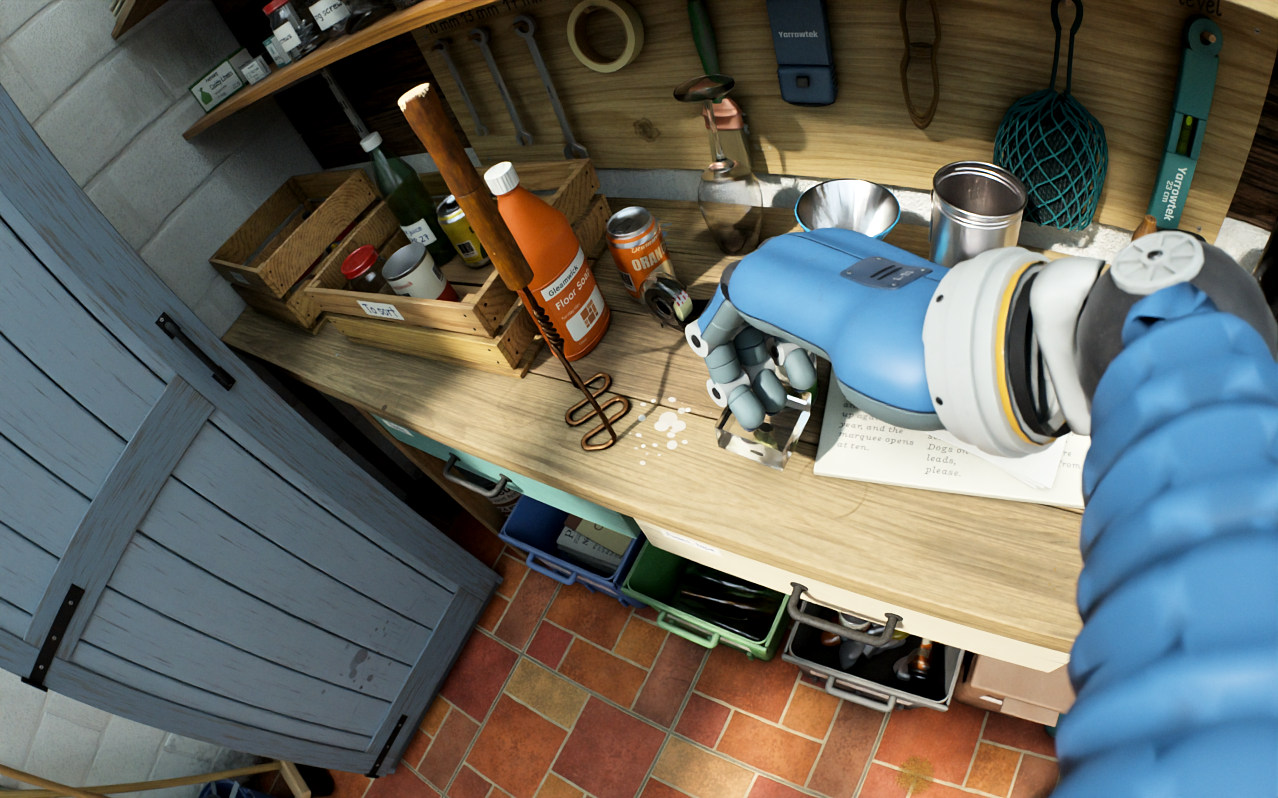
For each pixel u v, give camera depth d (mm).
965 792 885
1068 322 162
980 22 416
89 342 558
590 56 649
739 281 315
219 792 1123
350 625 1078
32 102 602
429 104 347
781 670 1188
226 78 822
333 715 1059
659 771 1130
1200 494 73
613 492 570
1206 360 88
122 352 606
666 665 1279
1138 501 91
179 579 732
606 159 841
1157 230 421
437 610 1308
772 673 1191
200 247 1048
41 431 510
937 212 497
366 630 1119
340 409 1503
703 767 1109
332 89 966
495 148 928
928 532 444
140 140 847
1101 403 125
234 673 837
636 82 694
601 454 602
